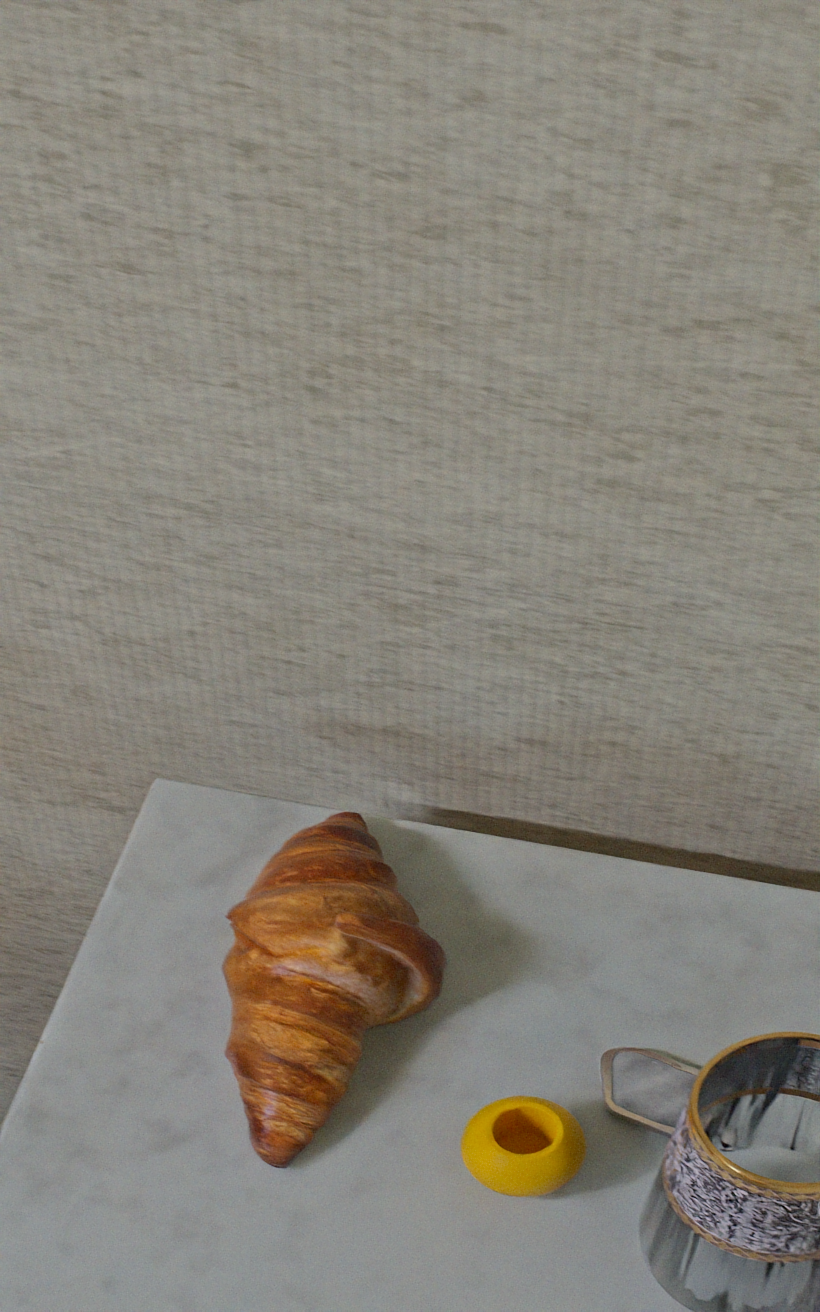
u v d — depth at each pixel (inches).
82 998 43.38
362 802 50.06
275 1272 40.76
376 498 41.78
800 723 44.77
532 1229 41.16
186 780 50.71
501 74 33.61
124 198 37.02
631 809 48.28
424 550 42.71
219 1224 41.19
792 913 44.30
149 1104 42.32
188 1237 41.07
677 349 37.35
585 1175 41.66
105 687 48.38
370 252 36.93
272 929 41.88
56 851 54.31
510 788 48.52
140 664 47.45
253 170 36.01
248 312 38.56
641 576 42.12
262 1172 41.68
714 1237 37.30
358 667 46.08
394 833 45.15
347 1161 41.78
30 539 44.75
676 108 33.49
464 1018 43.19
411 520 42.09
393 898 42.77
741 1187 35.83
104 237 37.80
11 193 37.41
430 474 40.97
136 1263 40.84
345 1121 42.17
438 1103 42.34
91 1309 40.43
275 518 42.79
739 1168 35.58
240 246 37.37
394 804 49.88
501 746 47.34
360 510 42.14
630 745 46.44
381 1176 41.64
